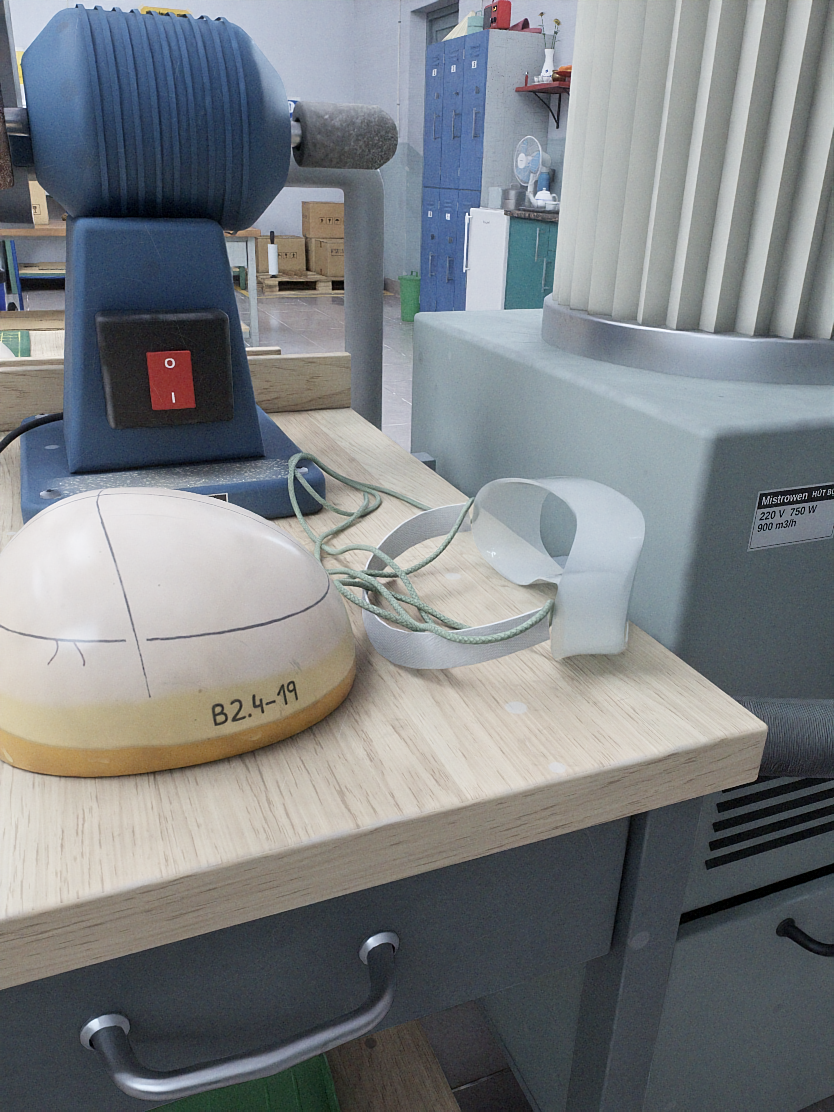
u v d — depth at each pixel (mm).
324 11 8095
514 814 396
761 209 679
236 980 410
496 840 398
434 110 5858
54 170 609
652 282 730
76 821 362
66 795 377
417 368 1017
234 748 401
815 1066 943
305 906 409
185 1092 365
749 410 624
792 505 628
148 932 343
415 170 7575
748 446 592
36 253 7954
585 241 785
